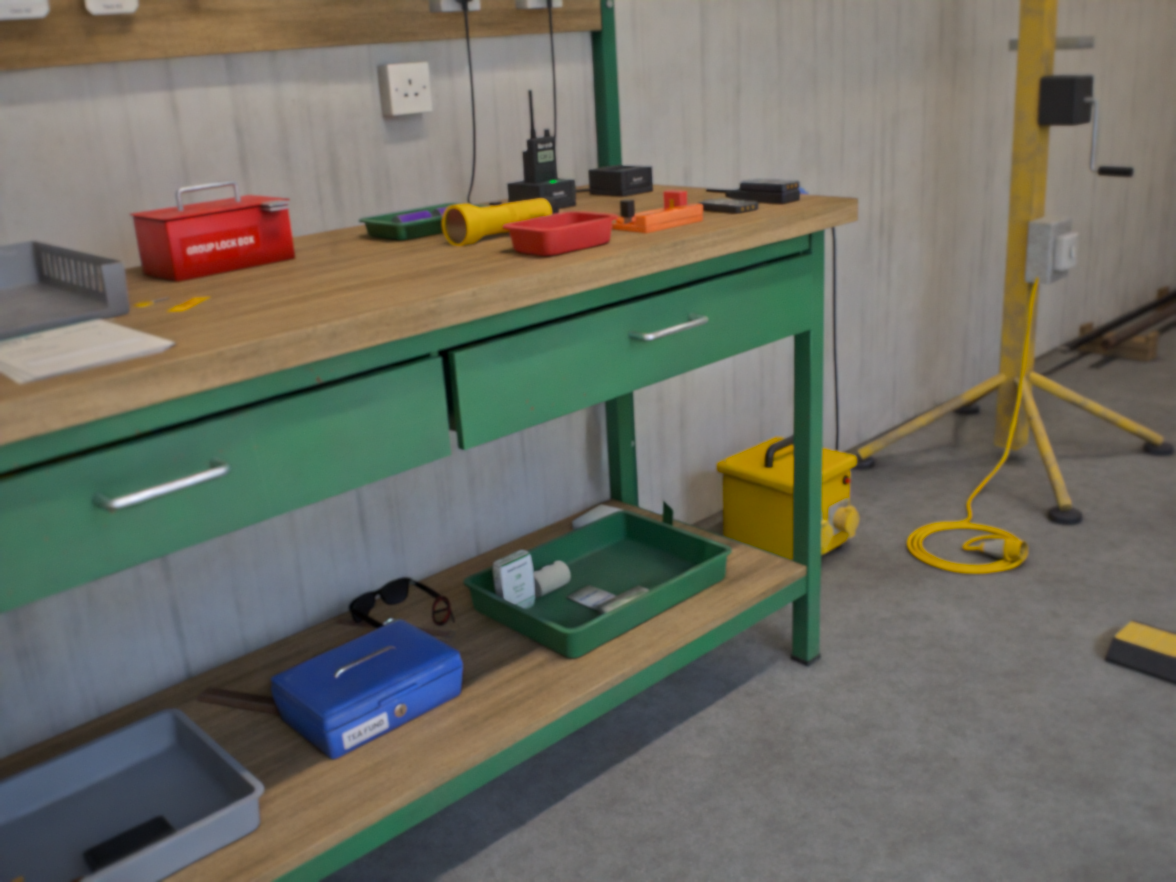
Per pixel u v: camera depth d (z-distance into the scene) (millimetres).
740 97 2625
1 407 1017
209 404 1208
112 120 1663
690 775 1874
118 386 1089
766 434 2979
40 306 1418
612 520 2234
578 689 1749
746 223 1701
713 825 1750
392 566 2211
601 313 1568
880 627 2295
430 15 1961
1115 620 2255
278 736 1674
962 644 2210
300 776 1576
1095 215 4137
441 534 2280
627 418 2403
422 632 1787
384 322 1288
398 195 2039
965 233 3487
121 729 1606
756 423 2938
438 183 2094
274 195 1871
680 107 2494
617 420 2386
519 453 2381
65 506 1107
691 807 1795
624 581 2080
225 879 1381
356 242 1758
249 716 1730
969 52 3285
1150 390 3605
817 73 2807
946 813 1738
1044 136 2803
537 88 2206
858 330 3180
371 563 2174
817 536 2096
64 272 1498
